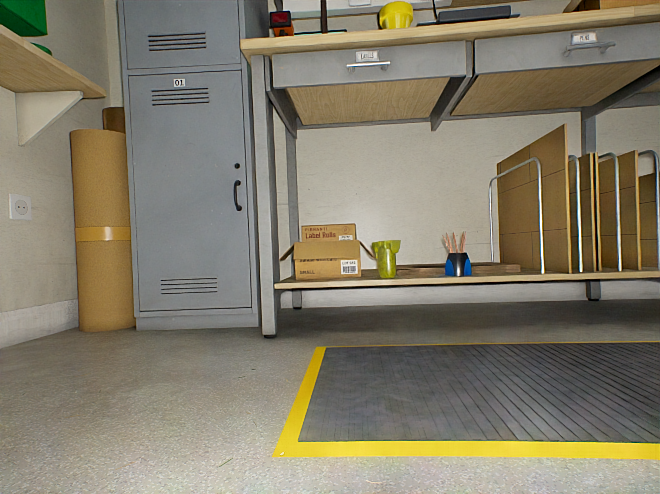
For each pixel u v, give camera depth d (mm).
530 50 1215
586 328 1266
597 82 1406
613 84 1434
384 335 1258
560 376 819
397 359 974
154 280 1497
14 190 1412
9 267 1380
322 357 1015
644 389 740
